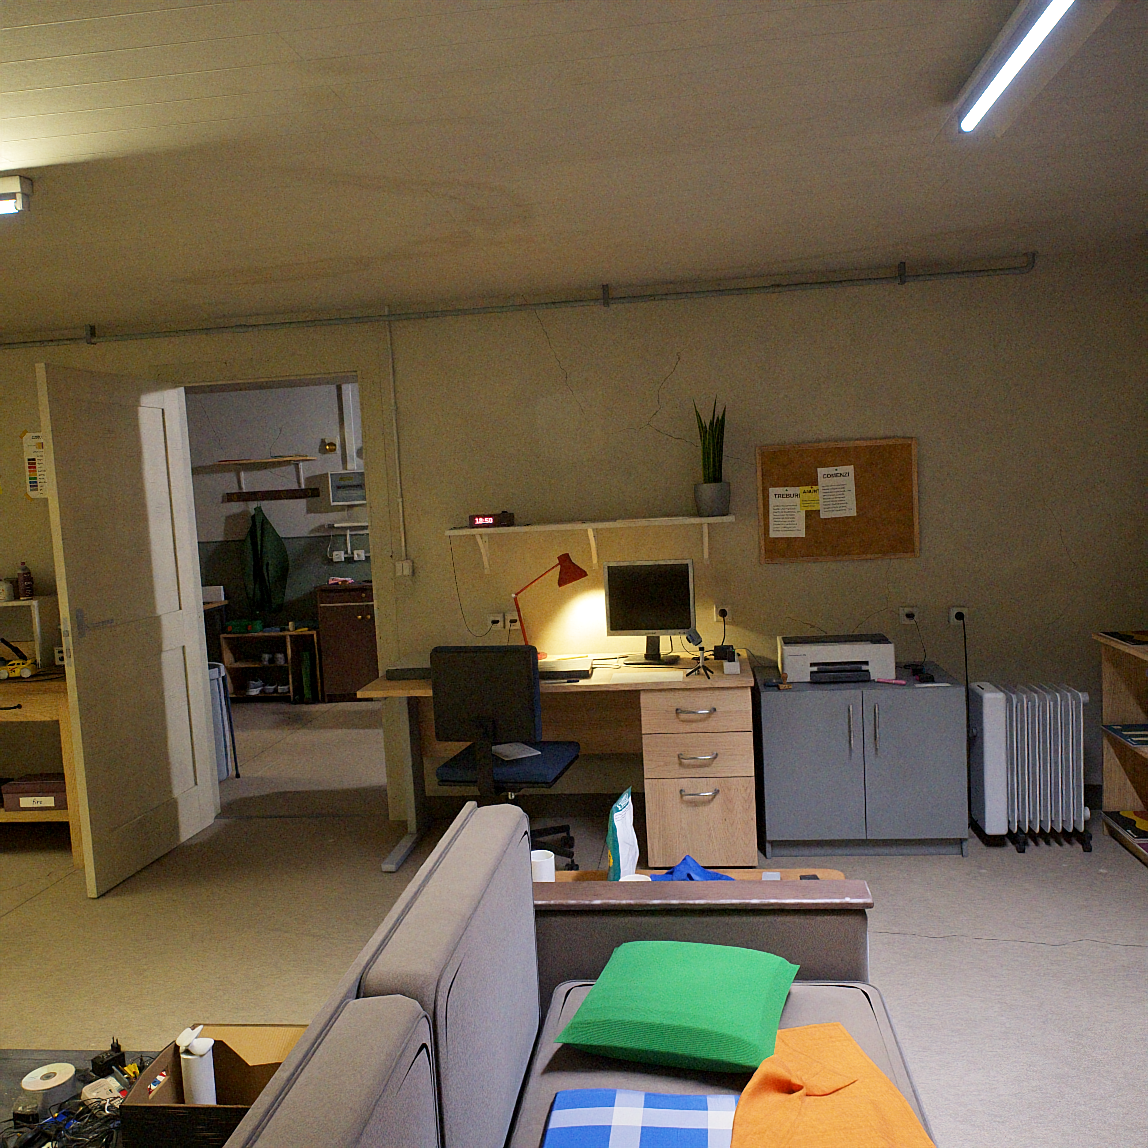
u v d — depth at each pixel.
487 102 2.215
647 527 4.509
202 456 7.843
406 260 3.685
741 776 3.878
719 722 3.858
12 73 1.940
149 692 4.400
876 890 3.686
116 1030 2.988
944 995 2.934
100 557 4.106
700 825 3.903
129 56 1.894
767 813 4.001
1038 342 4.251
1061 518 4.306
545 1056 1.972
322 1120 1.134
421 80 2.077
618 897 2.281
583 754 4.639
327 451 7.704
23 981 3.332
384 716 4.726
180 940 3.580
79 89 2.030
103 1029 2.997
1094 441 4.262
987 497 4.332
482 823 2.115
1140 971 3.010
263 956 3.420
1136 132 2.664
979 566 4.362
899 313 4.303
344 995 1.426
